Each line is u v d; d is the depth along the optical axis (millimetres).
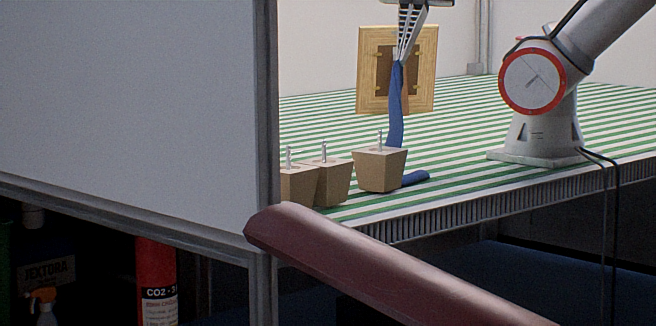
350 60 3312
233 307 3326
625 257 3943
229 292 3309
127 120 1809
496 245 3703
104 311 3816
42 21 1958
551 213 4147
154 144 1764
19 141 2069
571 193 2074
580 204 4050
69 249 3531
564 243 4122
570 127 2140
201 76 1657
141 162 1796
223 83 1623
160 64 1726
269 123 1609
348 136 2489
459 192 1909
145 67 1755
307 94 3213
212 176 1669
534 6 3542
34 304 3463
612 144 2356
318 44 3220
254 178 1600
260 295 1649
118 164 1844
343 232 399
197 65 1661
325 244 390
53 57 1947
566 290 3211
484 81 3483
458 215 1860
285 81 3153
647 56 3282
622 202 3924
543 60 1973
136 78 1777
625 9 1935
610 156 2222
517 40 2150
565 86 1970
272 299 1662
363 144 2385
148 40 1741
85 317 3756
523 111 1998
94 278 3718
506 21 3626
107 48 1824
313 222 405
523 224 4246
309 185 1754
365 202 1841
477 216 1896
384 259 379
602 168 2079
